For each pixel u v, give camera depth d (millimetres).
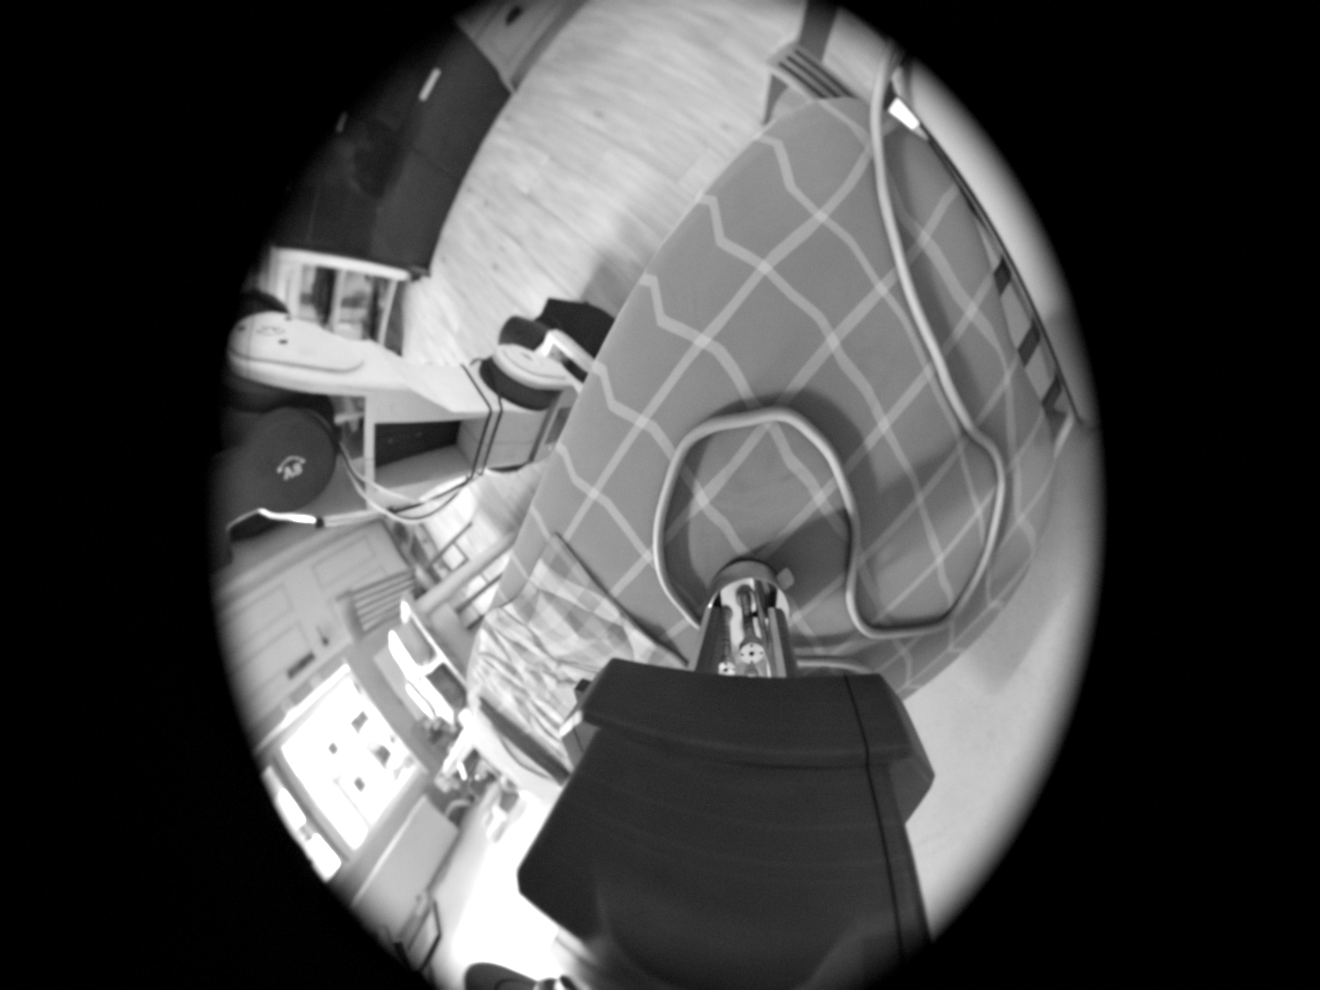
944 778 97
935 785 100
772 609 120
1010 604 113
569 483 158
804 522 131
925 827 86
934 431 96
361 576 1456
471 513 1390
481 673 281
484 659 262
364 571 1497
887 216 68
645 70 503
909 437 102
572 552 174
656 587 166
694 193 681
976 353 74
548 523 172
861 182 69
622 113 597
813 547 134
